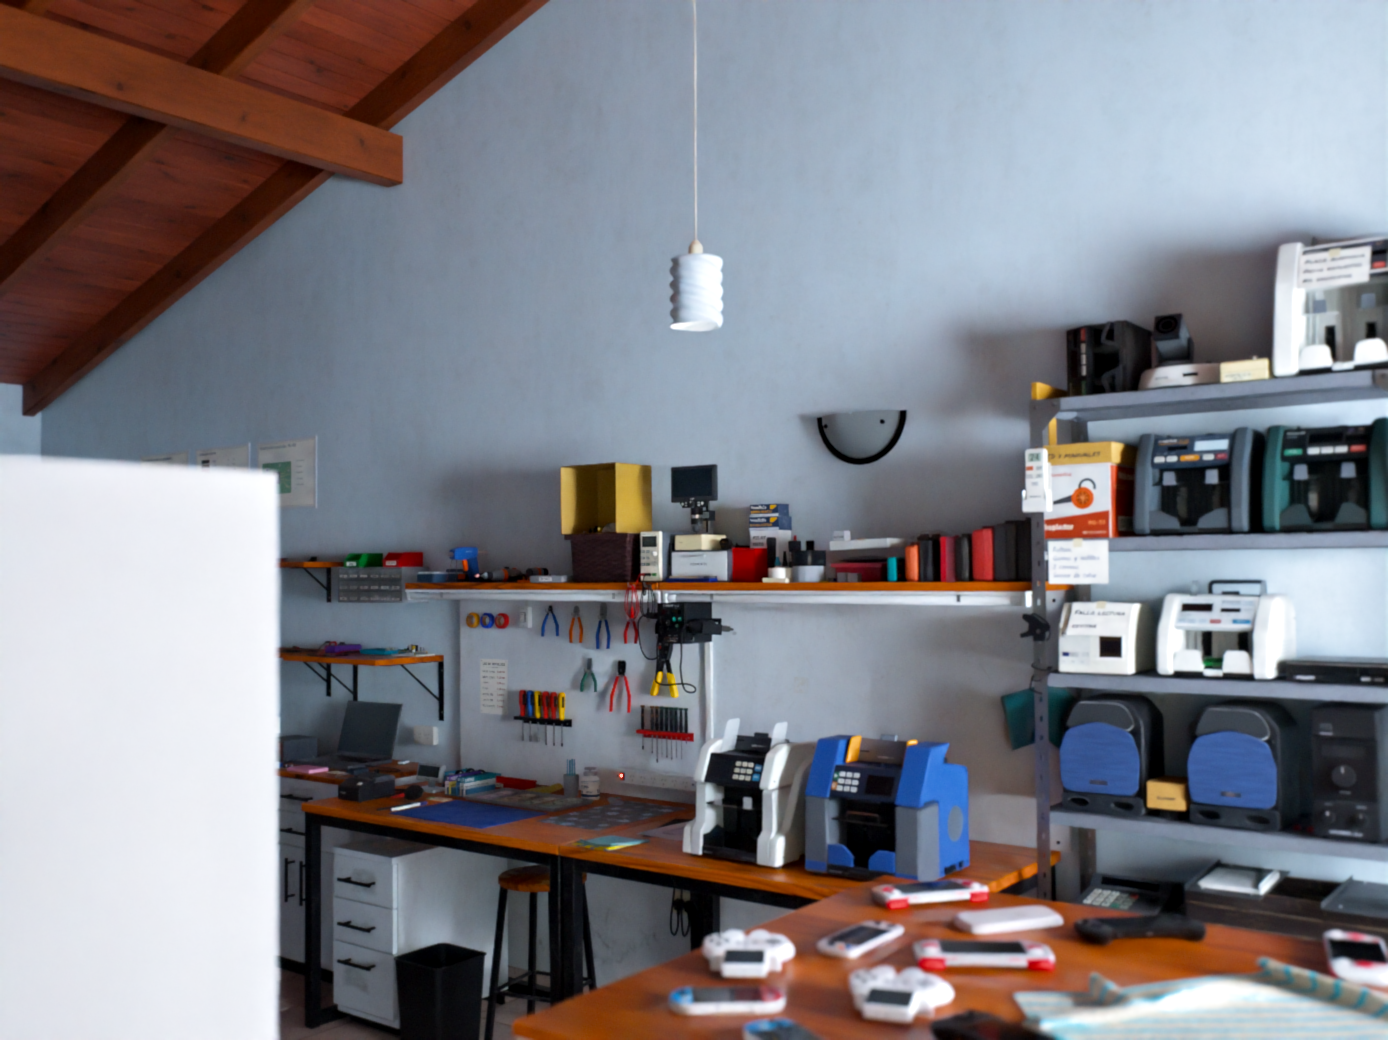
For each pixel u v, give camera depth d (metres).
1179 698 3.494
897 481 4.022
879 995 1.915
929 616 3.924
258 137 4.909
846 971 2.134
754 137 4.376
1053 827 3.676
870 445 4.024
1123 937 2.270
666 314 4.589
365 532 5.558
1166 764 3.510
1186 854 3.474
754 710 4.301
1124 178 3.614
